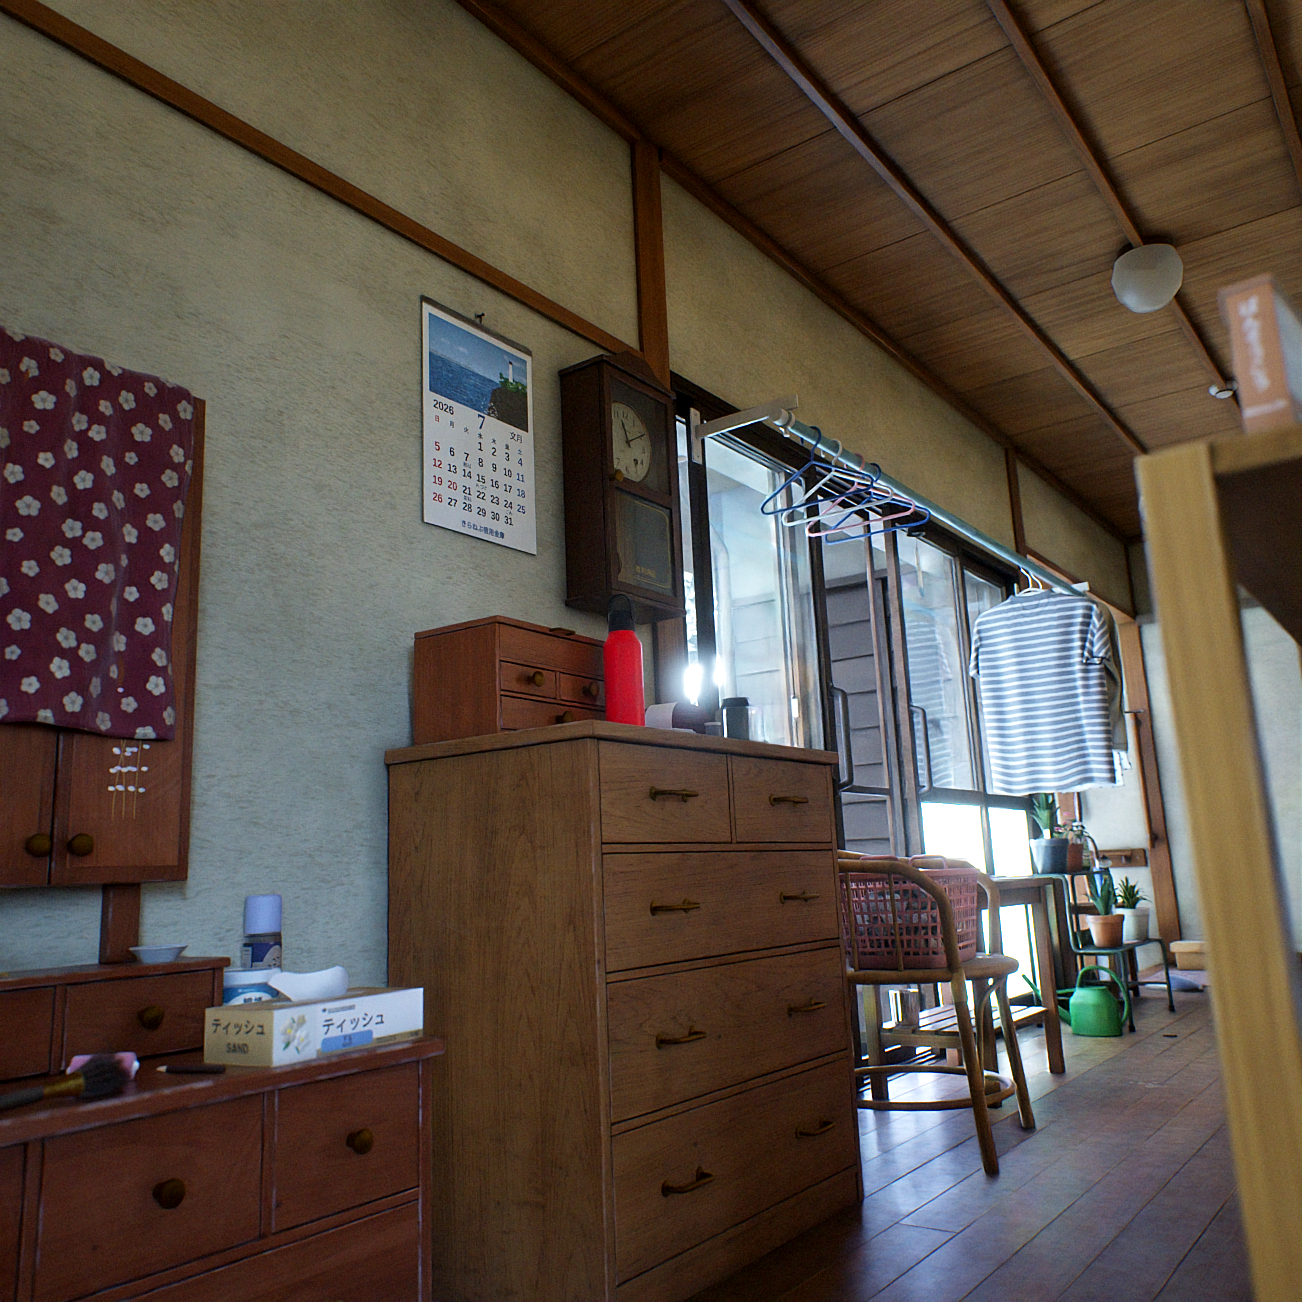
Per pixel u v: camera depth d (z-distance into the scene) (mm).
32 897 1503
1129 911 4646
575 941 1687
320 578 1969
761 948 2032
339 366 2080
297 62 2114
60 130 1707
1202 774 588
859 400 4047
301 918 1832
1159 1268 1768
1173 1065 3452
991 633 4441
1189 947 6244
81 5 1770
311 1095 1338
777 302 3624
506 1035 1742
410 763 1955
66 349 1523
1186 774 592
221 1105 1245
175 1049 1449
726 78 2864
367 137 2233
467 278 2410
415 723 1970
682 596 2871
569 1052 1665
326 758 1920
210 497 1816
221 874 1729
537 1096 1689
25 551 1421
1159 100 3030
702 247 3275
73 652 1439
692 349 3138
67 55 1737
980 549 4827
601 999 1654
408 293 2257
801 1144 2038
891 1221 2050
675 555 2662
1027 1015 3294
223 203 1927
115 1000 1397
